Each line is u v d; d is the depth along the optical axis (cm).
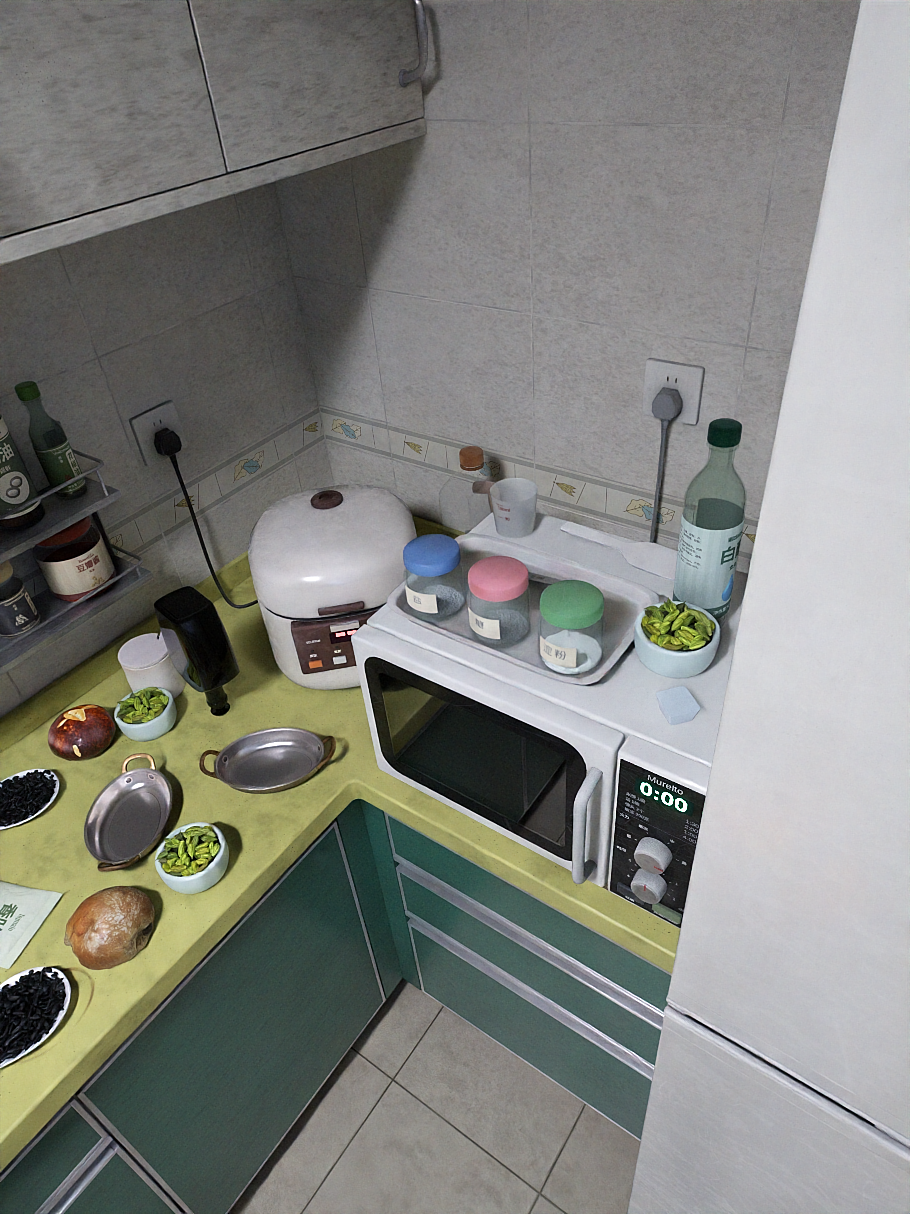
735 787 58.0
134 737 126.0
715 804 60.3
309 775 117.9
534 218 114.3
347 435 163.9
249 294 141.2
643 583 101.5
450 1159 145.4
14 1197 92.3
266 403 152.3
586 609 84.3
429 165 119.3
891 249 34.2
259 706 132.2
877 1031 64.2
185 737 128.0
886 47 30.7
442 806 113.8
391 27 105.0
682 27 91.4
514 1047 148.6
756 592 47.7
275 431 156.4
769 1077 77.9
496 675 90.6
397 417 152.6
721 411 114.2
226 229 133.3
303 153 100.0
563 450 134.2
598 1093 137.4
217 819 114.9
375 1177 144.1
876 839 53.0
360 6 99.9
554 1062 141.2
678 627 85.2
